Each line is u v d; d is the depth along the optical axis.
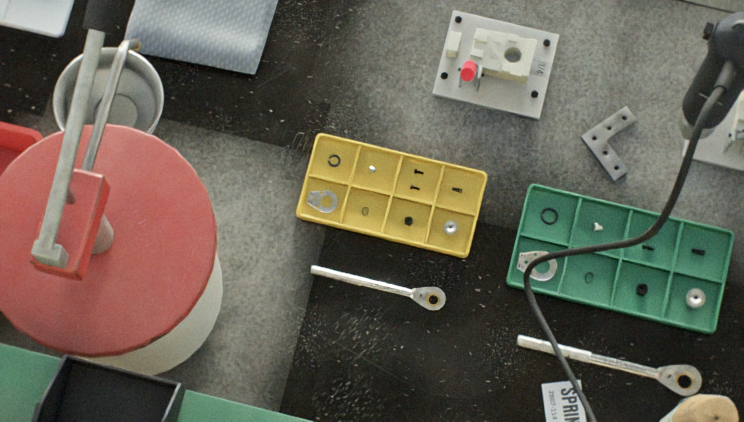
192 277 1.553
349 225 1.805
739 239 1.802
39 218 1.566
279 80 1.848
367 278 1.794
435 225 1.805
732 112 1.828
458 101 1.840
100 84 1.831
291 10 1.868
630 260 1.786
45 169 1.578
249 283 1.793
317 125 1.836
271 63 1.853
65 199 1.388
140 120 1.826
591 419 1.477
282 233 1.807
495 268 1.796
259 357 1.774
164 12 1.854
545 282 1.789
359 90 1.845
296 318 1.784
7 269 1.556
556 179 1.819
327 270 1.786
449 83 1.838
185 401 1.492
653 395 1.762
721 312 1.783
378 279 1.794
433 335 1.779
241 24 1.859
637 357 1.772
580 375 1.768
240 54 1.833
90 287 1.549
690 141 1.153
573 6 1.867
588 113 1.837
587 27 1.860
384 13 1.866
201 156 1.828
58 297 1.548
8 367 1.500
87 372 1.495
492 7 1.867
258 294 1.791
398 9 1.867
